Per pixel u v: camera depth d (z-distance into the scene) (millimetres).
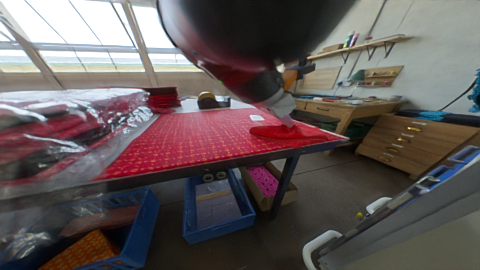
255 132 331
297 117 2546
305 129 366
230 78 159
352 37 1535
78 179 199
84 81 1717
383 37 1369
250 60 56
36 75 1560
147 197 788
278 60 56
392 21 1290
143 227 684
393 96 1305
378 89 1489
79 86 1732
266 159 289
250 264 620
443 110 1126
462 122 863
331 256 438
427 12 1101
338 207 887
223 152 264
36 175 187
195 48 79
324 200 942
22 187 186
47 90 1669
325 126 1614
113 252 590
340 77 1835
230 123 460
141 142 318
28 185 190
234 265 618
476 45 945
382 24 1357
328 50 1754
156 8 103
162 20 112
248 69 69
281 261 627
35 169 179
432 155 979
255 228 773
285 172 537
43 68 1539
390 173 1194
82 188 189
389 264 289
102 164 237
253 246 688
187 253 667
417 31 1167
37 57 1478
